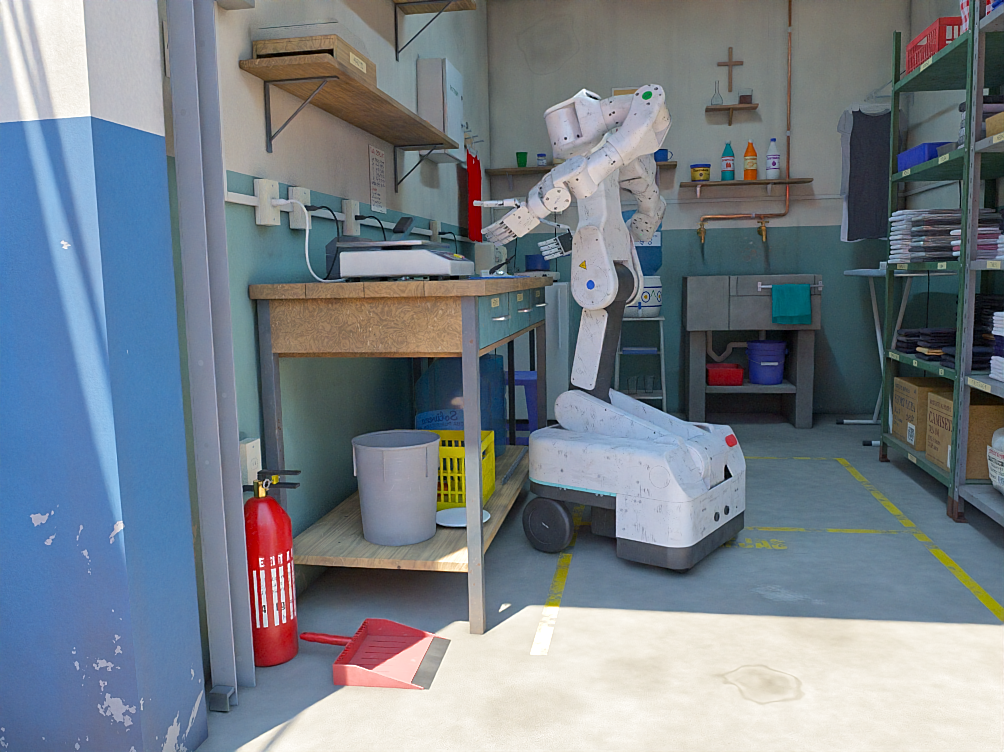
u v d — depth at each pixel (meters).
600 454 2.398
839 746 1.493
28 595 1.361
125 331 1.321
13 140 1.259
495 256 3.667
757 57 4.767
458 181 4.233
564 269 5.116
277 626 1.847
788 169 4.795
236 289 1.925
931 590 2.207
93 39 1.236
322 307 1.965
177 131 1.546
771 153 4.695
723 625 2.024
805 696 1.674
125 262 1.320
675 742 1.522
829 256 4.840
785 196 4.833
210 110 1.612
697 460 2.387
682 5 4.800
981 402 2.885
